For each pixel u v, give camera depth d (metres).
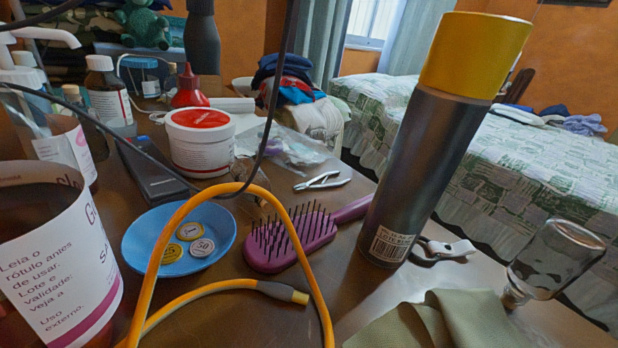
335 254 0.274
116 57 0.554
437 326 0.207
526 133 1.684
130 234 0.230
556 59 2.894
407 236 0.241
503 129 1.682
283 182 0.377
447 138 0.187
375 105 1.581
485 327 0.209
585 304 0.990
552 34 2.873
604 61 2.633
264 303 0.215
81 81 0.603
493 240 1.239
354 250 0.283
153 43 0.601
